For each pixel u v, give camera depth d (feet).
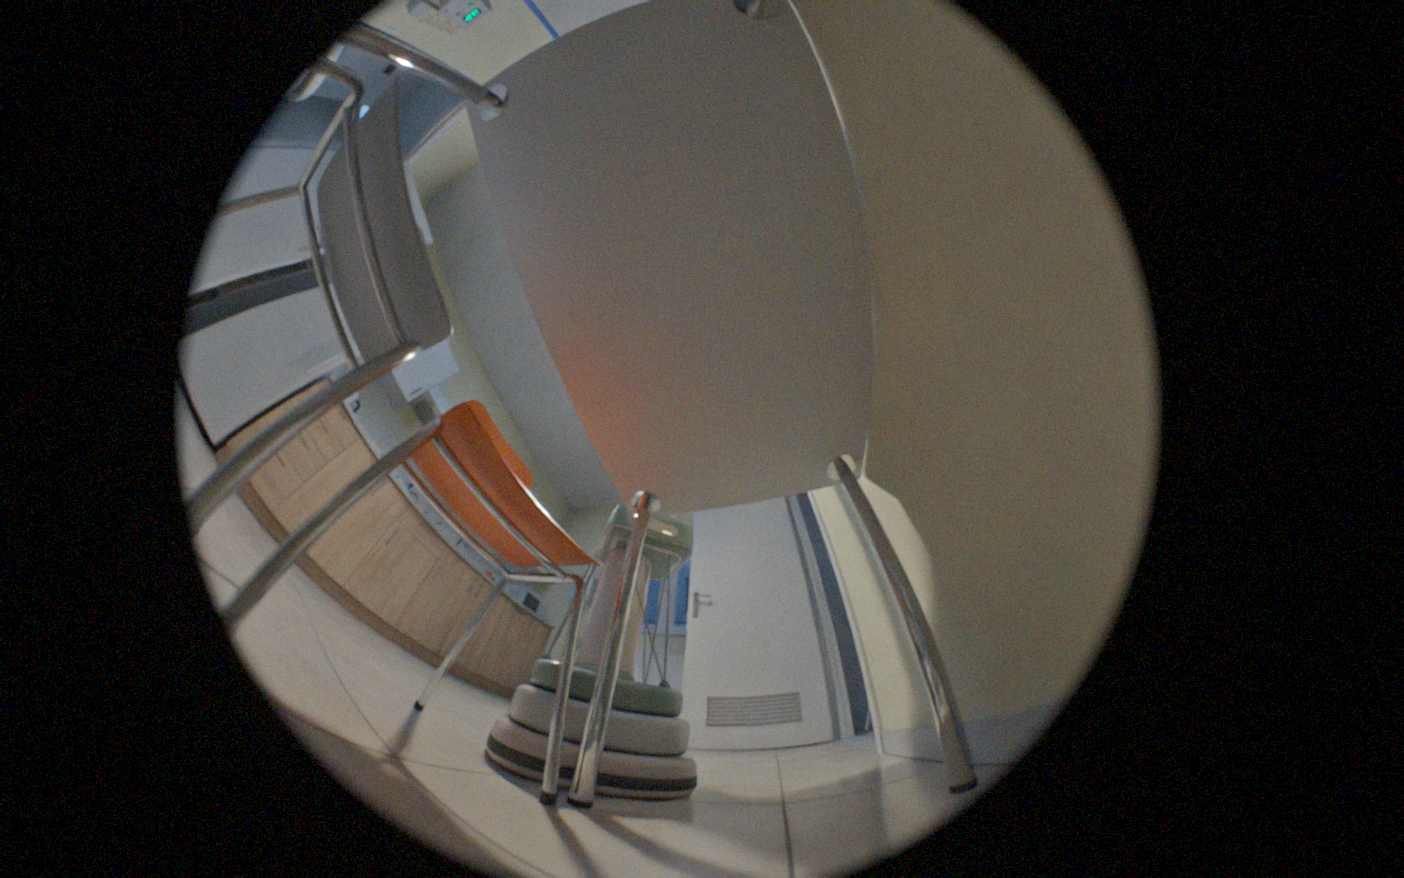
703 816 0.508
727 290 1.539
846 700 2.897
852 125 0.877
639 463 2.275
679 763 0.931
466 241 7.345
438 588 4.556
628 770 0.820
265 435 0.239
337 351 3.187
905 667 1.143
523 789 0.491
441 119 3.417
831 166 1.072
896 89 0.478
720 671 4.153
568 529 12.181
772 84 0.865
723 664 4.273
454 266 7.816
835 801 0.440
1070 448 0.305
